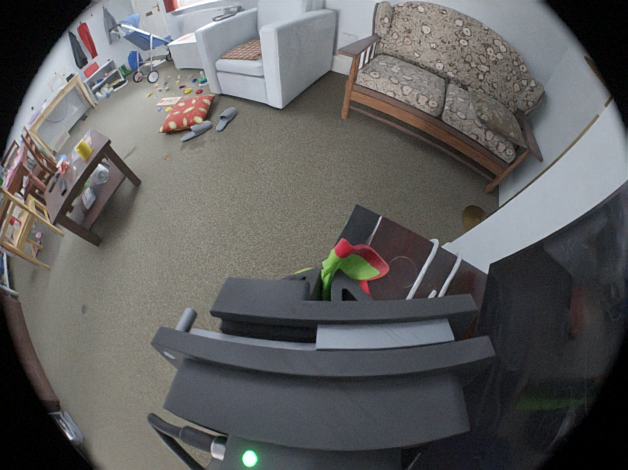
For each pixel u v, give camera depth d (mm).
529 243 395
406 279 416
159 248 1034
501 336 259
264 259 1050
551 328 161
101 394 624
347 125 1446
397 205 1207
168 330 54
